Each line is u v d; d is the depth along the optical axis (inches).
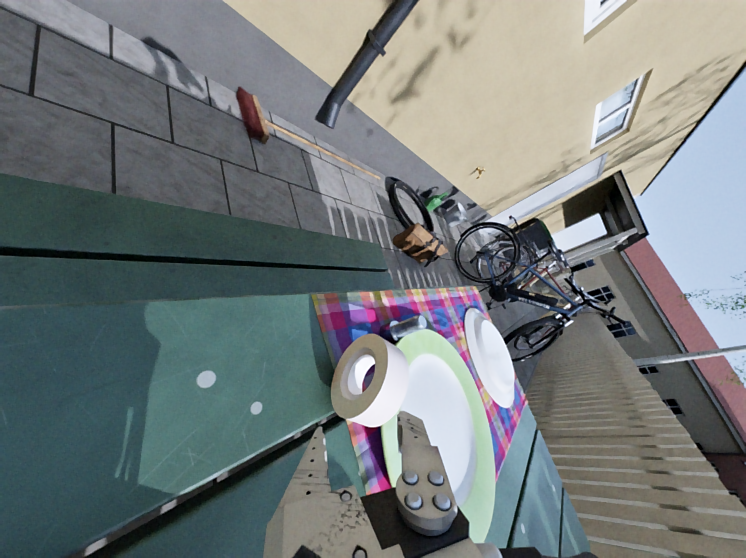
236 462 6.79
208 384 7.06
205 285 18.51
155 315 6.83
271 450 31.58
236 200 43.34
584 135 116.66
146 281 16.00
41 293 12.57
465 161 106.75
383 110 70.76
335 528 3.01
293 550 2.76
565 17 61.43
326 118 61.80
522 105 85.82
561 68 75.96
